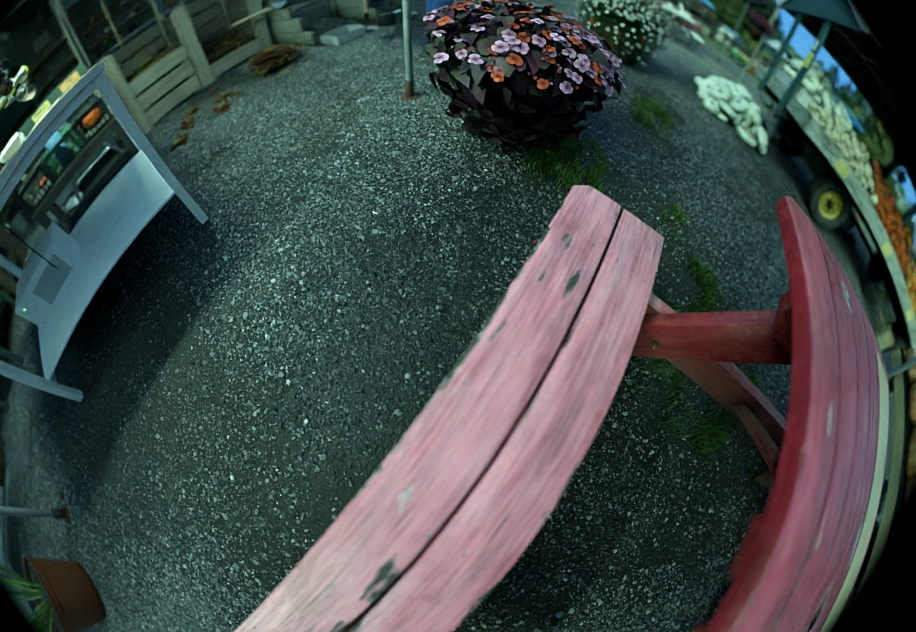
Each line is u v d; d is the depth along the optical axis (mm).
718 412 762
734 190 1341
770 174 1581
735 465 690
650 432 783
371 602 334
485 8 769
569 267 587
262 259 1022
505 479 428
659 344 609
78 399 697
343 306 950
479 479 439
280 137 1333
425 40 1915
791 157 2035
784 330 282
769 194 1416
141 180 953
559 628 522
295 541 651
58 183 705
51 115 254
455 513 410
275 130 1363
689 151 1452
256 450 757
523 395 485
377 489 420
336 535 384
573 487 729
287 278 993
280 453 760
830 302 197
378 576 356
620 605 532
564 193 1176
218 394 819
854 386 135
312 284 982
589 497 707
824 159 1062
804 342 187
